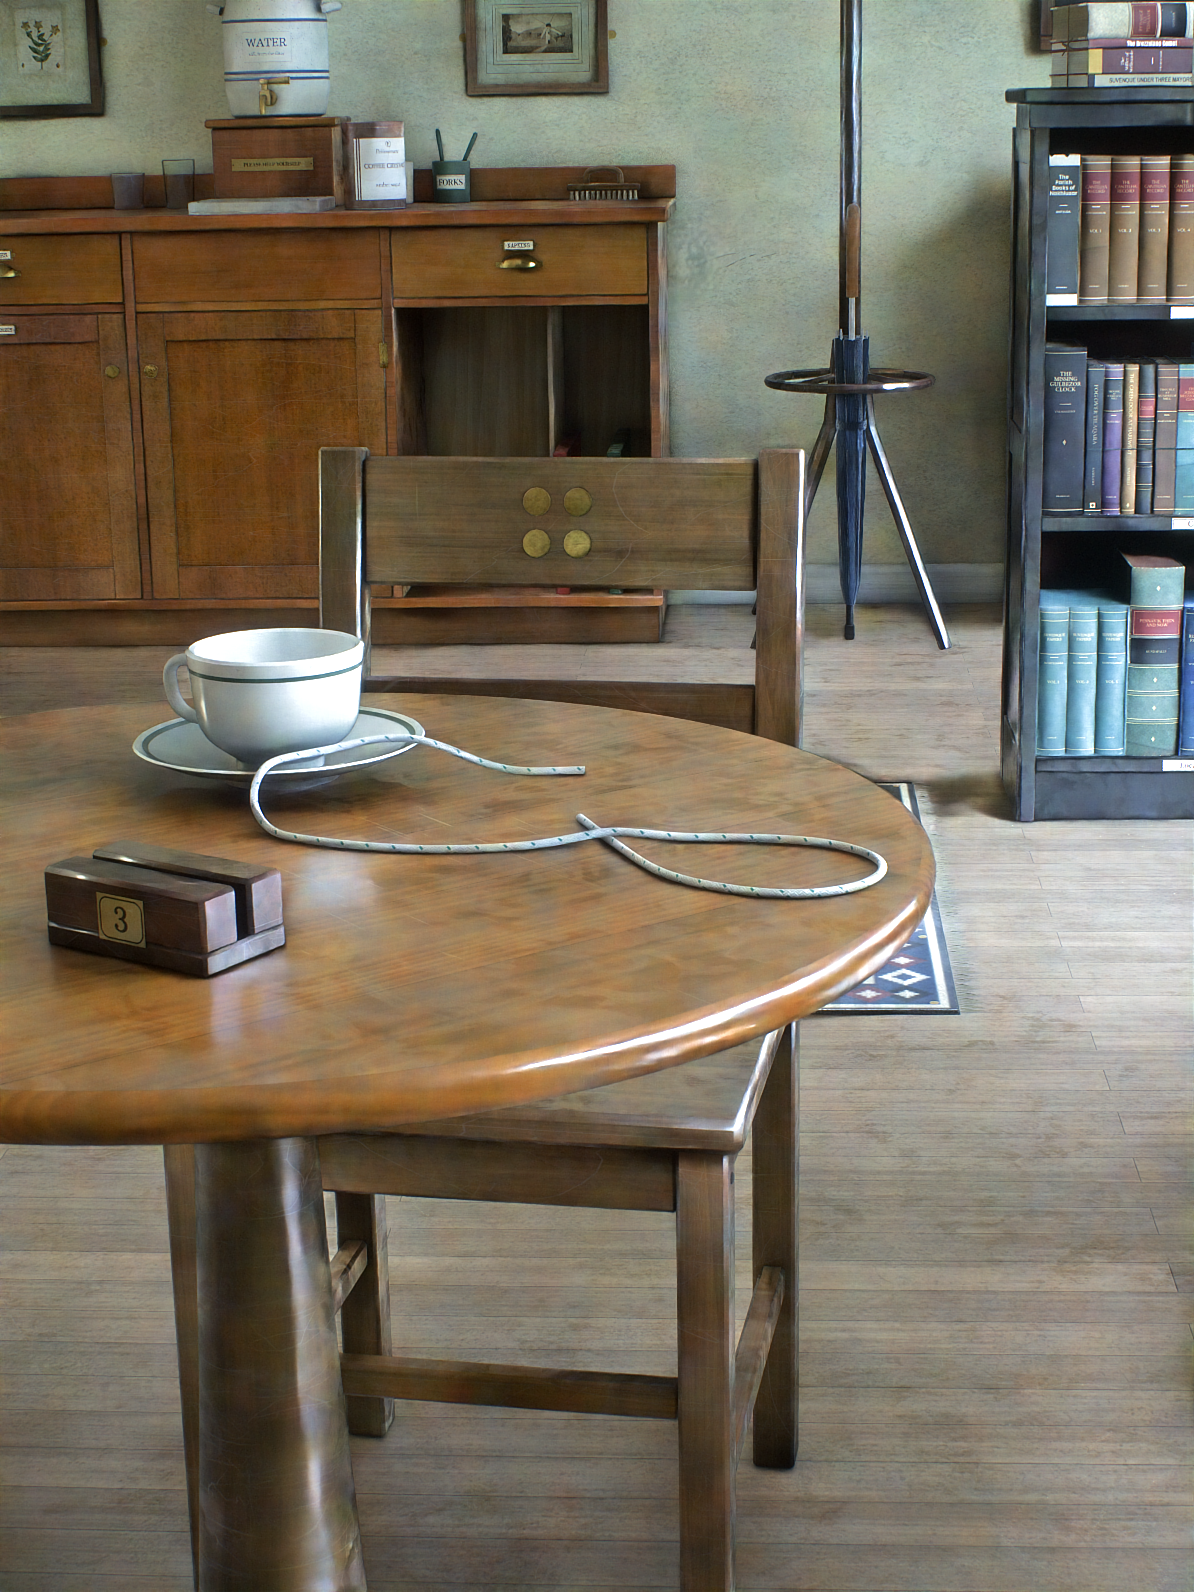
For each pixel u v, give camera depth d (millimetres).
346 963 1060
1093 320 3782
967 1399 2219
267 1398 1276
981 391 5600
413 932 1099
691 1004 1005
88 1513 2063
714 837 1222
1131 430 3835
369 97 5522
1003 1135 2783
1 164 5608
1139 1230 2543
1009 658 4147
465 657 5241
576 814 1275
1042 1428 2168
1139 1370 2263
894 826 1244
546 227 5098
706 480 1968
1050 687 3938
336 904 1139
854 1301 2406
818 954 1060
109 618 5403
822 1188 2658
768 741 1413
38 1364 2312
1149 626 3905
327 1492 1300
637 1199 1672
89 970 1058
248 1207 1254
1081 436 3840
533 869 1185
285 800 1312
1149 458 3846
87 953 1079
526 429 5653
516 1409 2218
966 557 5695
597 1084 975
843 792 1306
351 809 1292
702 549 1975
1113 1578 1944
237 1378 1275
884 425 5632
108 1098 924
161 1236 2573
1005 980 3271
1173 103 3682
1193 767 3943
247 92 5285
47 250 5173
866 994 3215
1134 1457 2118
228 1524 1295
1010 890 3640
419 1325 2375
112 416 5252
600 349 5598
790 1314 2074
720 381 5631
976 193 5493
